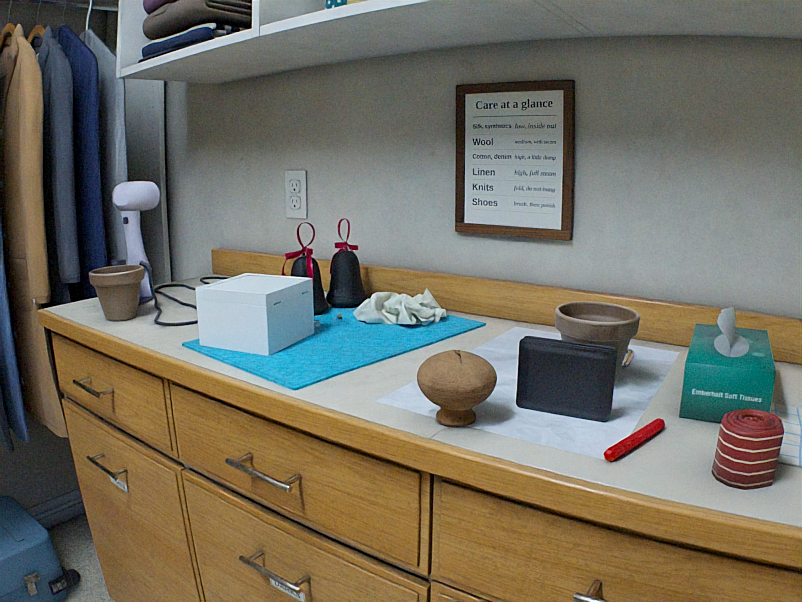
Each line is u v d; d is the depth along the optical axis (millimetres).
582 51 959
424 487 648
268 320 874
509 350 924
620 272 998
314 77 1310
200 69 1252
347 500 718
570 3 745
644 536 506
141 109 1678
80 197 1370
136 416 1002
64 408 1220
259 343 884
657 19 778
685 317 916
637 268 979
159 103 1619
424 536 662
